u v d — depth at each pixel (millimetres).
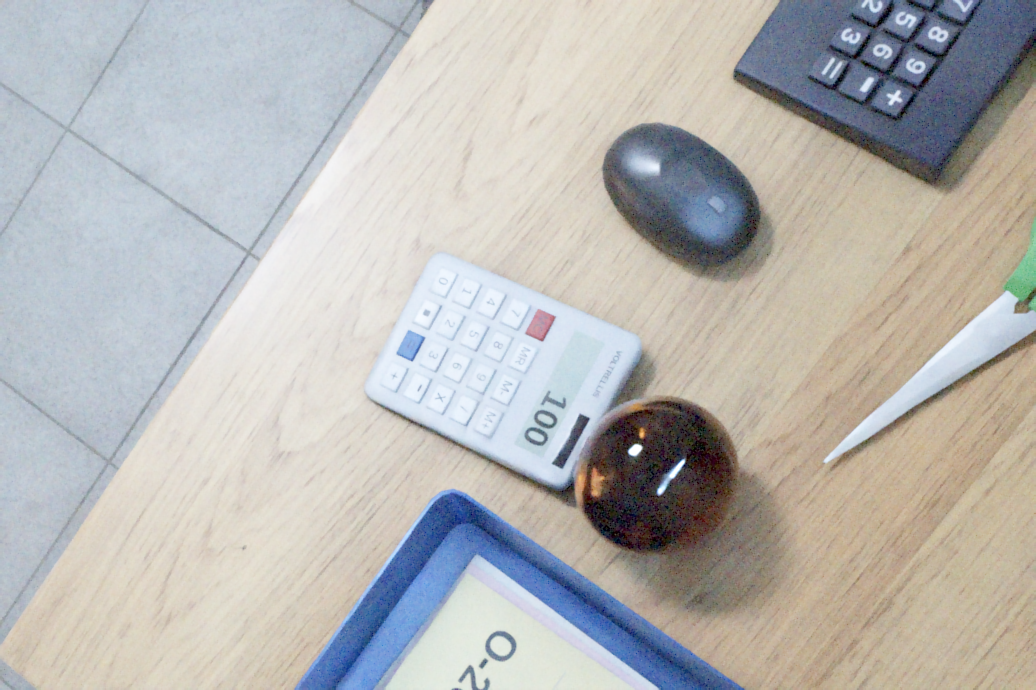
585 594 716
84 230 1661
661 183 698
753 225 699
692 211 695
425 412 757
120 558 829
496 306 742
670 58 733
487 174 763
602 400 722
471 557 759
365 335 783
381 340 780
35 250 1681
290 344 798
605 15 745
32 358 1680
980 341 678
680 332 729
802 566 707
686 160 694
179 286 1620
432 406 753
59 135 1674
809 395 708
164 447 821
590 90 746
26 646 848
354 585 782
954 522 685
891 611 694
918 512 691
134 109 1643
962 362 680
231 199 1601
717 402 722
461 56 769
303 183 1574
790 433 710
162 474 821
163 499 821
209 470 812
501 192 761
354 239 787
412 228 776
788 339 712
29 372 1681
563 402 729
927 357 691
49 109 1679
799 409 709
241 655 803
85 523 837
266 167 1588
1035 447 675
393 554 720
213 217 1608
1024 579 675
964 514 684
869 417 692
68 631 839
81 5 1668
